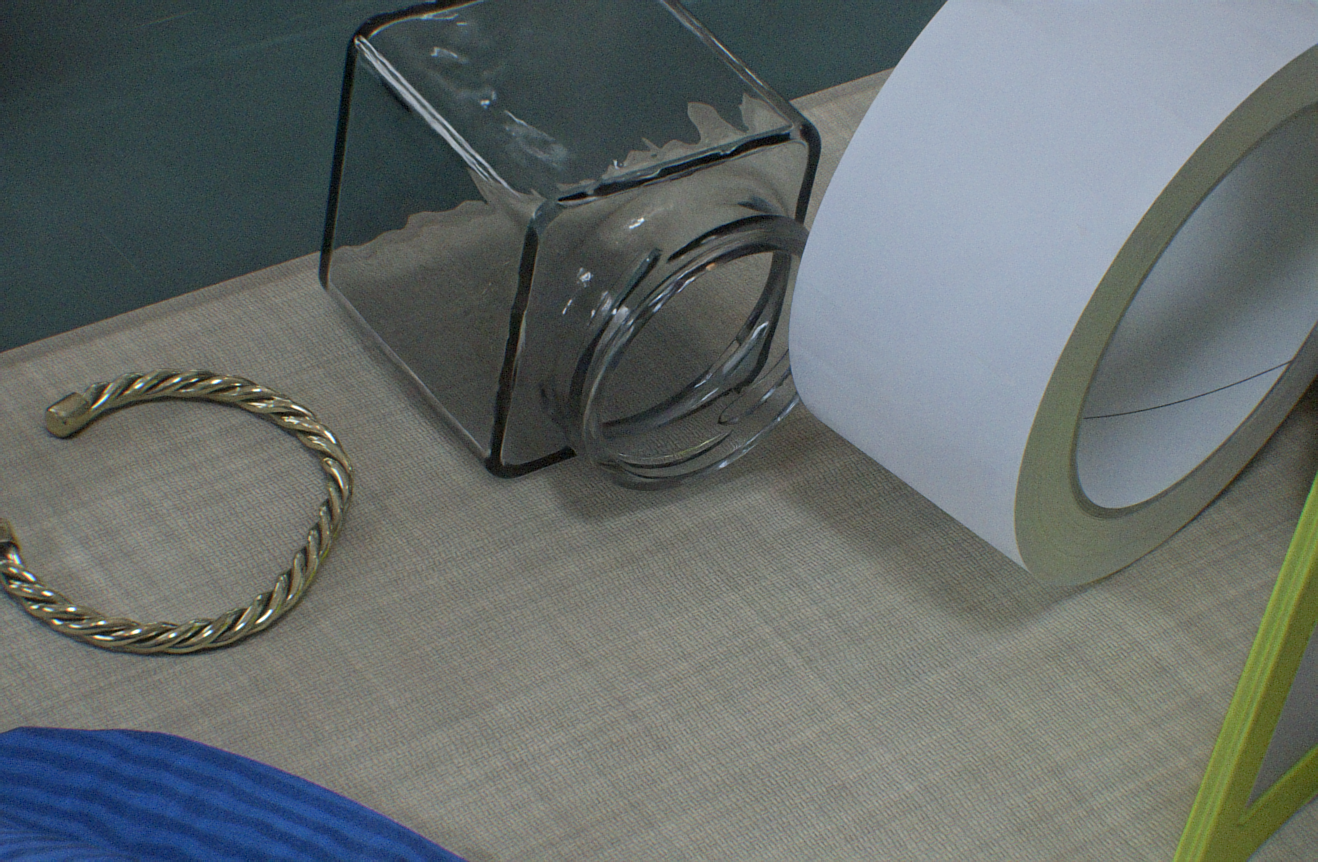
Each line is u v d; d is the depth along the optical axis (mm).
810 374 582
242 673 559
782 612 590
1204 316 624
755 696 574
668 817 550
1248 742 524
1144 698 588
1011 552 575
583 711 565
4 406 596
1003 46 550
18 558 563
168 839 523
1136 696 588
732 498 609
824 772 563
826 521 609
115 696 550
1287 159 611
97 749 534
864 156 556
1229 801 534
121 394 598
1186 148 535
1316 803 576
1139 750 579
